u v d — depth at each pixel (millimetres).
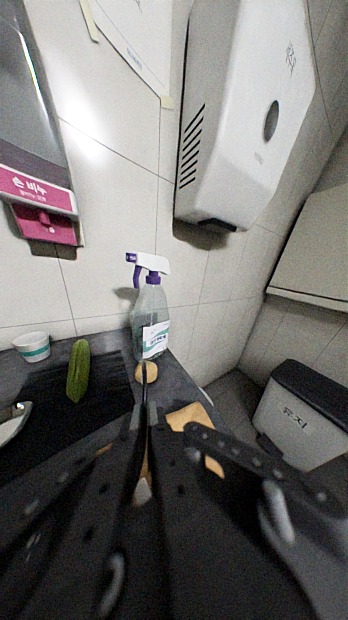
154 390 267
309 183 725
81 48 240
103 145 280
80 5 233
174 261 472
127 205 336
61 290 333
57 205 215
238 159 284
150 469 77
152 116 304
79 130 260
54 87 237
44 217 224
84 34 239
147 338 291
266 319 1049
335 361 778
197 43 272
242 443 63
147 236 390
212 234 515
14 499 152
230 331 946
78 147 265
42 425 201
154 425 80
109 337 409
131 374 296
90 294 371
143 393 113
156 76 288
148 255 240
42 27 223
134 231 367
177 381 293
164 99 304
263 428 816
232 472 55
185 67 309
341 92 584
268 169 338
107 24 246
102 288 381
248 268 746
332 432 564
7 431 193
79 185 282
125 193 325
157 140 321
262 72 249
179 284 526
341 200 642
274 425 755
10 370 277
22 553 132
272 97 274
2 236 259
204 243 512
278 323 983
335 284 675
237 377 1229
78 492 56
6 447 182
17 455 176
